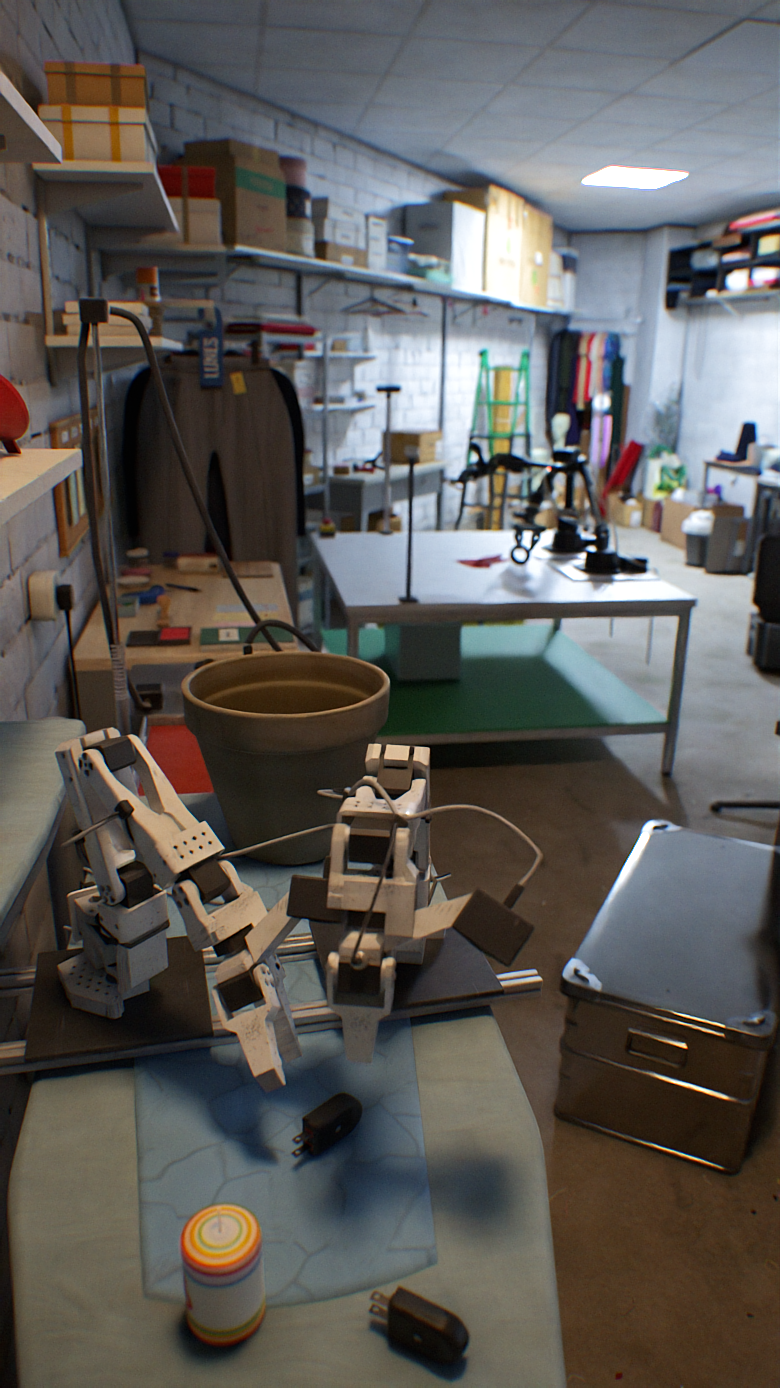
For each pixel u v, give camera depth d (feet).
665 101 15.606
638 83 14.648
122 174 6.004
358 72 14.513
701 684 15.918
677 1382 4.868
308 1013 2.888
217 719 3.534
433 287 21.115
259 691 4.192
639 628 19.204
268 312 17.456
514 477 30.827
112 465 10.031
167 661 6.973
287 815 3.710
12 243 5.500
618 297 31.703
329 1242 2.199
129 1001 2.886
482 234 22.490
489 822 11.000
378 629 15.834
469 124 17.655
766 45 12.519
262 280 17.128
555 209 27.274
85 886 3.052
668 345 30.508
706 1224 5.829
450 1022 2.968
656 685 15.815
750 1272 5.502
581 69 14.045
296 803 3.684
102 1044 2.700
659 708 14.760
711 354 28.931
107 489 4.922
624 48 13.006
